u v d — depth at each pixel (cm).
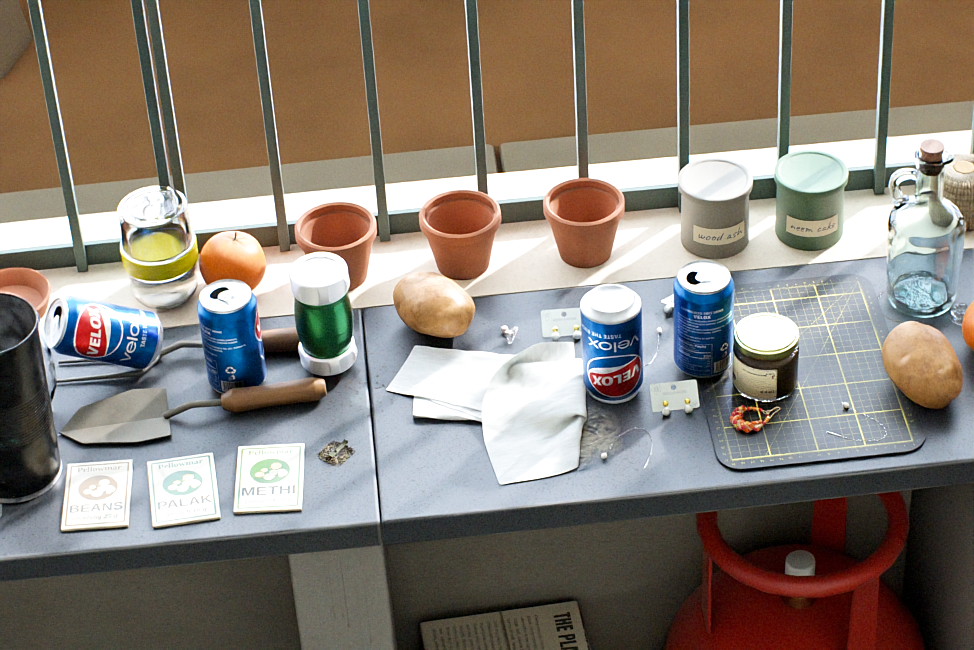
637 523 298.3
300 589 255.1
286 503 248.2
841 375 259.5
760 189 283.8
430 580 301.0
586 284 274.3
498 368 263.3
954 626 281.5
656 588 305.8
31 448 247.2
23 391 242.6
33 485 250.0
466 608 304.7
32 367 242.4
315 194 290.2
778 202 276.3
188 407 258.6
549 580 303.0
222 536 245.5
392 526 246.5
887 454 249.8
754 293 271.0
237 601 300.1
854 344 263.4
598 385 256.6
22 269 277.9
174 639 303.3
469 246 271.6
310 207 288.2
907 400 255.8
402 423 257.5
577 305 271.4
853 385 258.1
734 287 272.0
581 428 254.4
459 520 246.9
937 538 286.7
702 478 248.7
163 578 296.5
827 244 276.8
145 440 256.5
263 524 246.6
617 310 251.1
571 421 254.9
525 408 255.8
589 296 253.3
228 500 249.6
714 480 248.4
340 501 248.7
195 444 256.5
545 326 267.3
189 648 304.6
